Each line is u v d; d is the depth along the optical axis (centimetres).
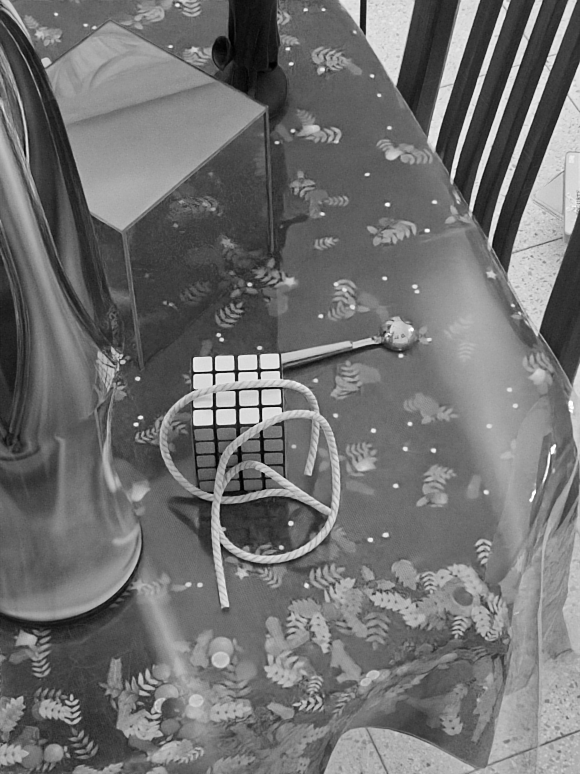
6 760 111.7
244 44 141.8
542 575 123.2
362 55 151.2
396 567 119.7
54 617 116.0
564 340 153.2
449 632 116.5
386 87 148.7
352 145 144.8
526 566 124.2
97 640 116.9
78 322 94.5
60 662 115.9
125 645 116.6
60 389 96.6
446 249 137.5
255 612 118.0
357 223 139.4
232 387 118.4
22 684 115.0
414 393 129.1
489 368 130.1
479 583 119.1
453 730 120.5
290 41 152.5
